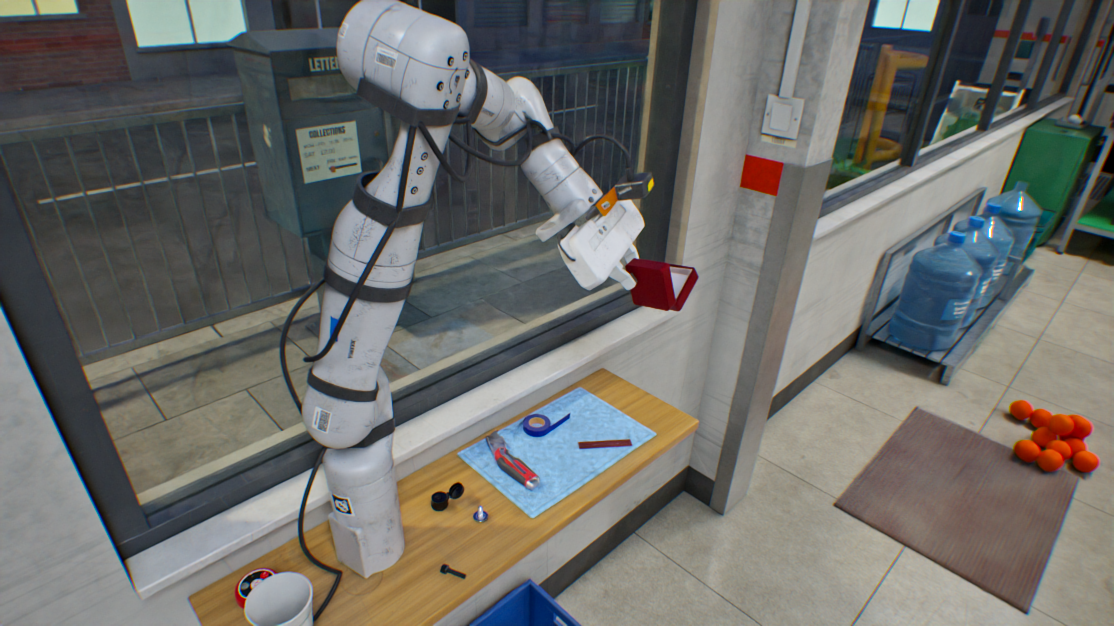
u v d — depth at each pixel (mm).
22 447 644
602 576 1730
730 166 1448
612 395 1293
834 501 1995
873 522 1911
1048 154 3787
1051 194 3843
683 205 1407
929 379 2625
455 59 550
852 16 1271
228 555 881
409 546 941
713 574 1742
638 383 1536
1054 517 1936
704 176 1385
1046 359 2787
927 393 2534
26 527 676
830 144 1435
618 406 1260
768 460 2162
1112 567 1772
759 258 1544
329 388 712
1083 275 3633
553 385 1284
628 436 1172
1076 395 2540
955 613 1639
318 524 979
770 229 1493
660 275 884
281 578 787
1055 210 3855
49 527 694
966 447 2230
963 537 1862
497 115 756
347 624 825
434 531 968
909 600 1674
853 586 1712
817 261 2092
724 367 1738
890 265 2770
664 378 1624
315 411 733
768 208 1482
